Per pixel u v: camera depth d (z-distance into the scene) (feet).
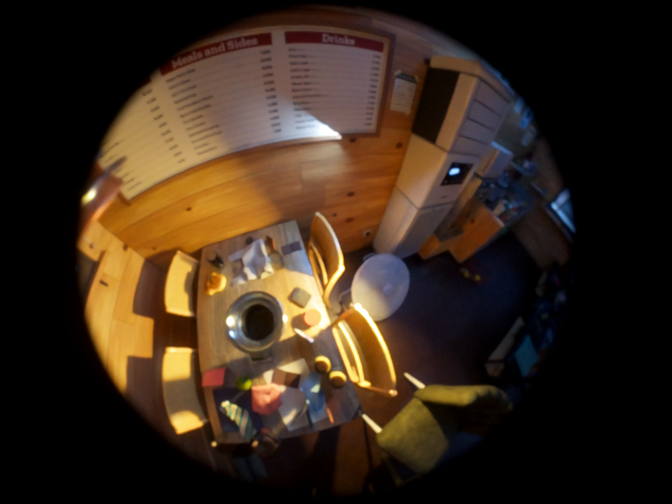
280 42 0.916
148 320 2.219
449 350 3.750
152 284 2.671
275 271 2.850
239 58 0.932
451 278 5.194
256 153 2.116
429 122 1.991
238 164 2.140
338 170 2.910
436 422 1.701
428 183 2.625
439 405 1.926
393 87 1.709
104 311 1.217
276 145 2.063
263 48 0.924
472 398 1.191
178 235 2.642
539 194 4.403
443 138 1.904
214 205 2.536
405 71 1.471
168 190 1.872
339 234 4.749
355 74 1.455
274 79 1.296
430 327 4.248
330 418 1.420
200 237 2.959
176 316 3.193
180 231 2.596
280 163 2.413
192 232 2.762
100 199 0.259
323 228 3.076
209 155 1.783
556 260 3.872
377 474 1.795
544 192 3.959
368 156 2.814
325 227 2.998
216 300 2.488
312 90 1.554
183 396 1.392
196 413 1.356
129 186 1.381
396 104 1.973
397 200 3.737
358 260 5.677
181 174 1.750
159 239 2.459
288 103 1.624
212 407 1.458
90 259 1.143
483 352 3.488
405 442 1.569
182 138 1.397
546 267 4.549
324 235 3.094
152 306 2.475
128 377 1.157
